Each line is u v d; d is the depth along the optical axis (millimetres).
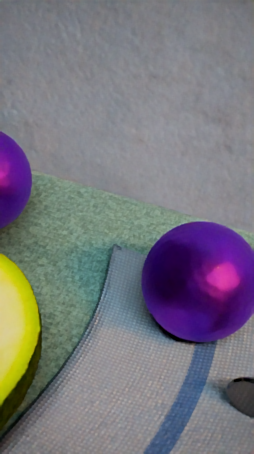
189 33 470
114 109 516
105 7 479
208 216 536
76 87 517
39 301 330
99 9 481
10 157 338
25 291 275
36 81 525
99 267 347
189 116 500
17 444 278
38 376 301
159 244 305
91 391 296
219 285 291
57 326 320
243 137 494
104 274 344
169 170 527
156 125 511
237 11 452
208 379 304
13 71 527
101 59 499
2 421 251
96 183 553
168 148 518
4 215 341
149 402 294
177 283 293
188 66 481
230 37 462
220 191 522
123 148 530
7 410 251
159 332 320
